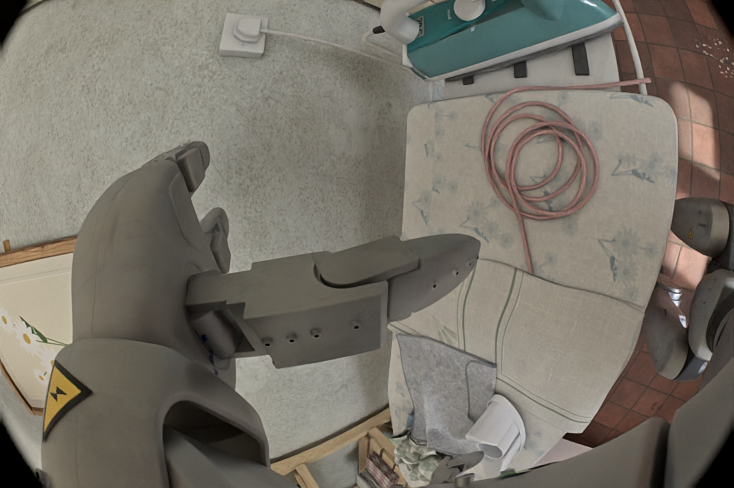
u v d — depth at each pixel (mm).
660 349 183
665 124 91
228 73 343
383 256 68
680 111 291
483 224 288
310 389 642
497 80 249
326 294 56
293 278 61
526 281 244
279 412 589
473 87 280
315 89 457
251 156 418
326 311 54
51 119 132
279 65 396
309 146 485
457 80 296
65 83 130
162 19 218
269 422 573
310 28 403
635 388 486
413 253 68
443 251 70
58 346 176
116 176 264
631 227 142
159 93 276
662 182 108
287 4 353
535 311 236
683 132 307
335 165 534
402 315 76
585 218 184
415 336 406
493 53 212
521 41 178
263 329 52
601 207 168
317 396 667
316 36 417
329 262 66
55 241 180
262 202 454
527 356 244
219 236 136
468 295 316
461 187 307
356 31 466
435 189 343
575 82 171
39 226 154
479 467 298
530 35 164
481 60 231
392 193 657
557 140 191
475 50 216
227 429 52
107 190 51
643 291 131
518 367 254
